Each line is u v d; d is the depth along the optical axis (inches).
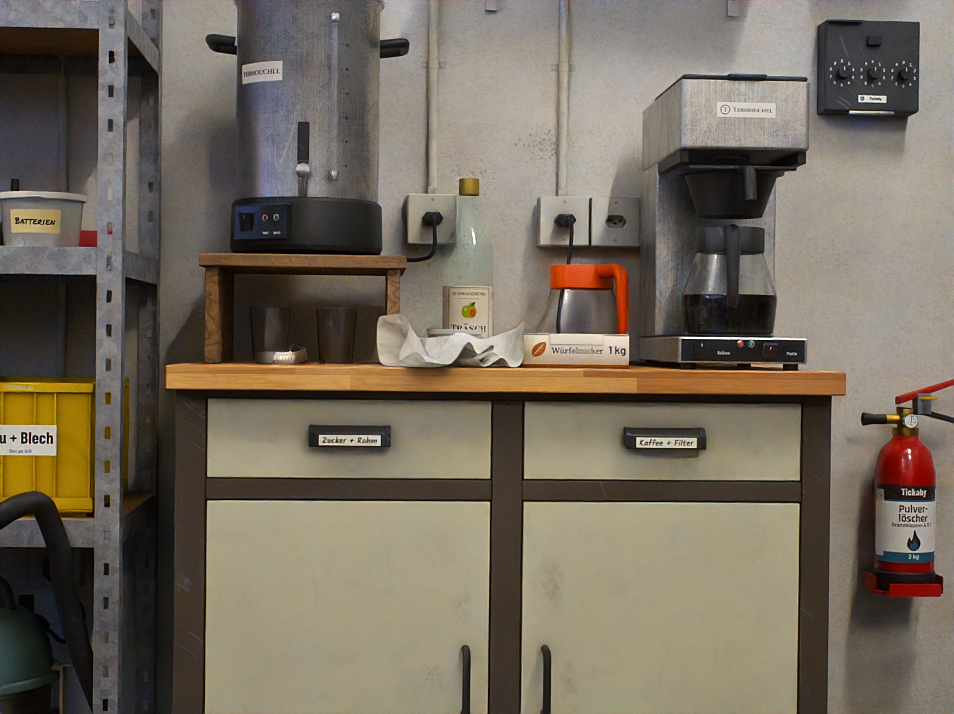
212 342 98.36
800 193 114.10
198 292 111.50
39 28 100.44
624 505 95.50
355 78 100.12
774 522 96.08
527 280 112.94
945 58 114.67
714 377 94.17
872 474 114.64
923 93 114.59
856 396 114.51
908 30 112.27
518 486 95.09
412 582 94.75
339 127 99.42
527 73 112.79
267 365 94.53
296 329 111.95
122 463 94.68
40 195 95.40
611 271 104.60
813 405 96.16
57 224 96.14
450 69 112.45
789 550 96.16
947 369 114.91
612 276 105.00
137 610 110.93
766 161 103.24
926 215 114.69
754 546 96.02
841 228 114.32
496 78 112.66
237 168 101.62
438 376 93.15
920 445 110.61
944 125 114.71
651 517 95.61
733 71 113.71
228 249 111.60
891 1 114.38
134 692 111.50
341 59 99.43
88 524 93.66
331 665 94.50
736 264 96.29
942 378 114.89
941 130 114.70
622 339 97.09
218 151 111.49
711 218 101.74
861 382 114.52
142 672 110.99
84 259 93.49
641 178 110.51
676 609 95.76
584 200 111.23
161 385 111.41
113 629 93.75
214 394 93.91
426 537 94.78
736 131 96.89
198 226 111.45
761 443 95.98
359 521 94.52
